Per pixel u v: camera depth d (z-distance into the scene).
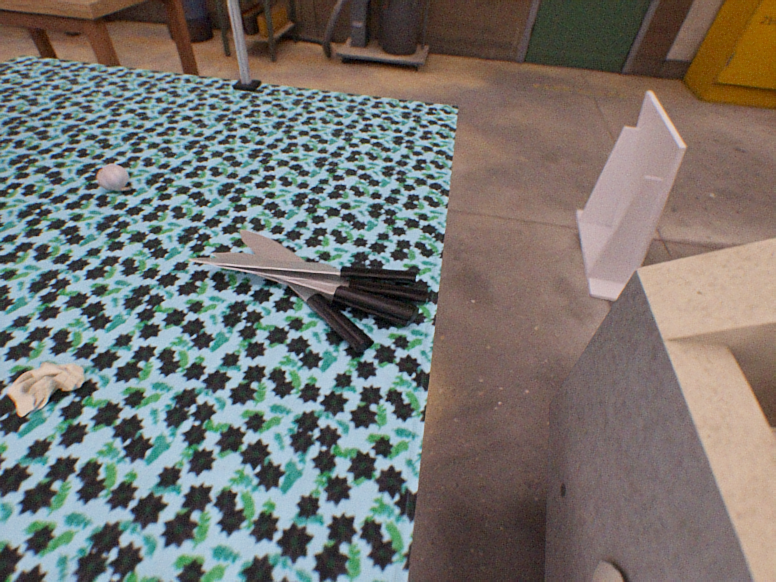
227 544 0.376
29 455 0.423
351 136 0.961
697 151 2.883
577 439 0.448
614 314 0.412
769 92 3.432
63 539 0.372
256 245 0.665
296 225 0.714
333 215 0.739
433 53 4.182
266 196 0.772
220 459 0.429
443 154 0.920
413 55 3.786
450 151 0.931
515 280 1.870
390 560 0.373
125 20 4.498
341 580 0.360
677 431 0.292
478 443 1.323
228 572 0.361
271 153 0.887
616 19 3.692
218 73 3.514
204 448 0.436
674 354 0.316
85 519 0.384
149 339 0.531
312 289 0.593
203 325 0.551
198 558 0.367
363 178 0.833
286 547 0.376
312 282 0.583
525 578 1.072
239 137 0.932
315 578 0.361
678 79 3.920
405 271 0.614
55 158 0.832
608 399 0.396
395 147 0.933
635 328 0.369
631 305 0.383
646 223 1.629
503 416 1.394
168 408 0.466
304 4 4.057
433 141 0.962
